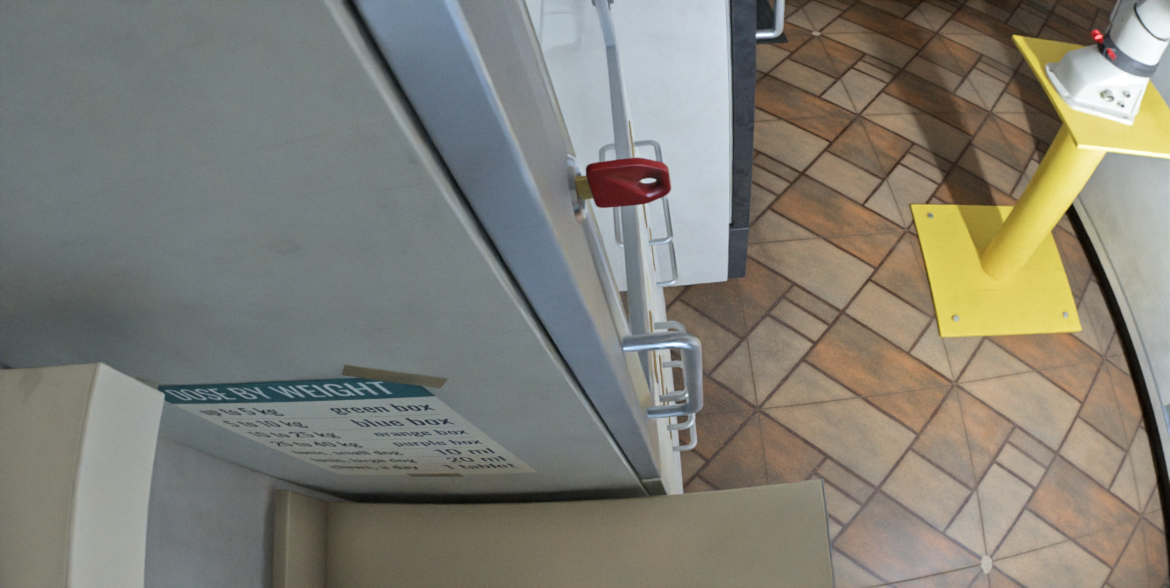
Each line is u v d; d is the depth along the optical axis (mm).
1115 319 1378
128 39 88
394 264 176
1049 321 1412
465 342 231
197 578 397
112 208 138
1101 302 1414
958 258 1553
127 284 177
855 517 1291
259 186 138
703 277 1579
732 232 1387
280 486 550
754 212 1742
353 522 568
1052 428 1285
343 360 245
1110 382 1300
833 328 1532
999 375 1385
